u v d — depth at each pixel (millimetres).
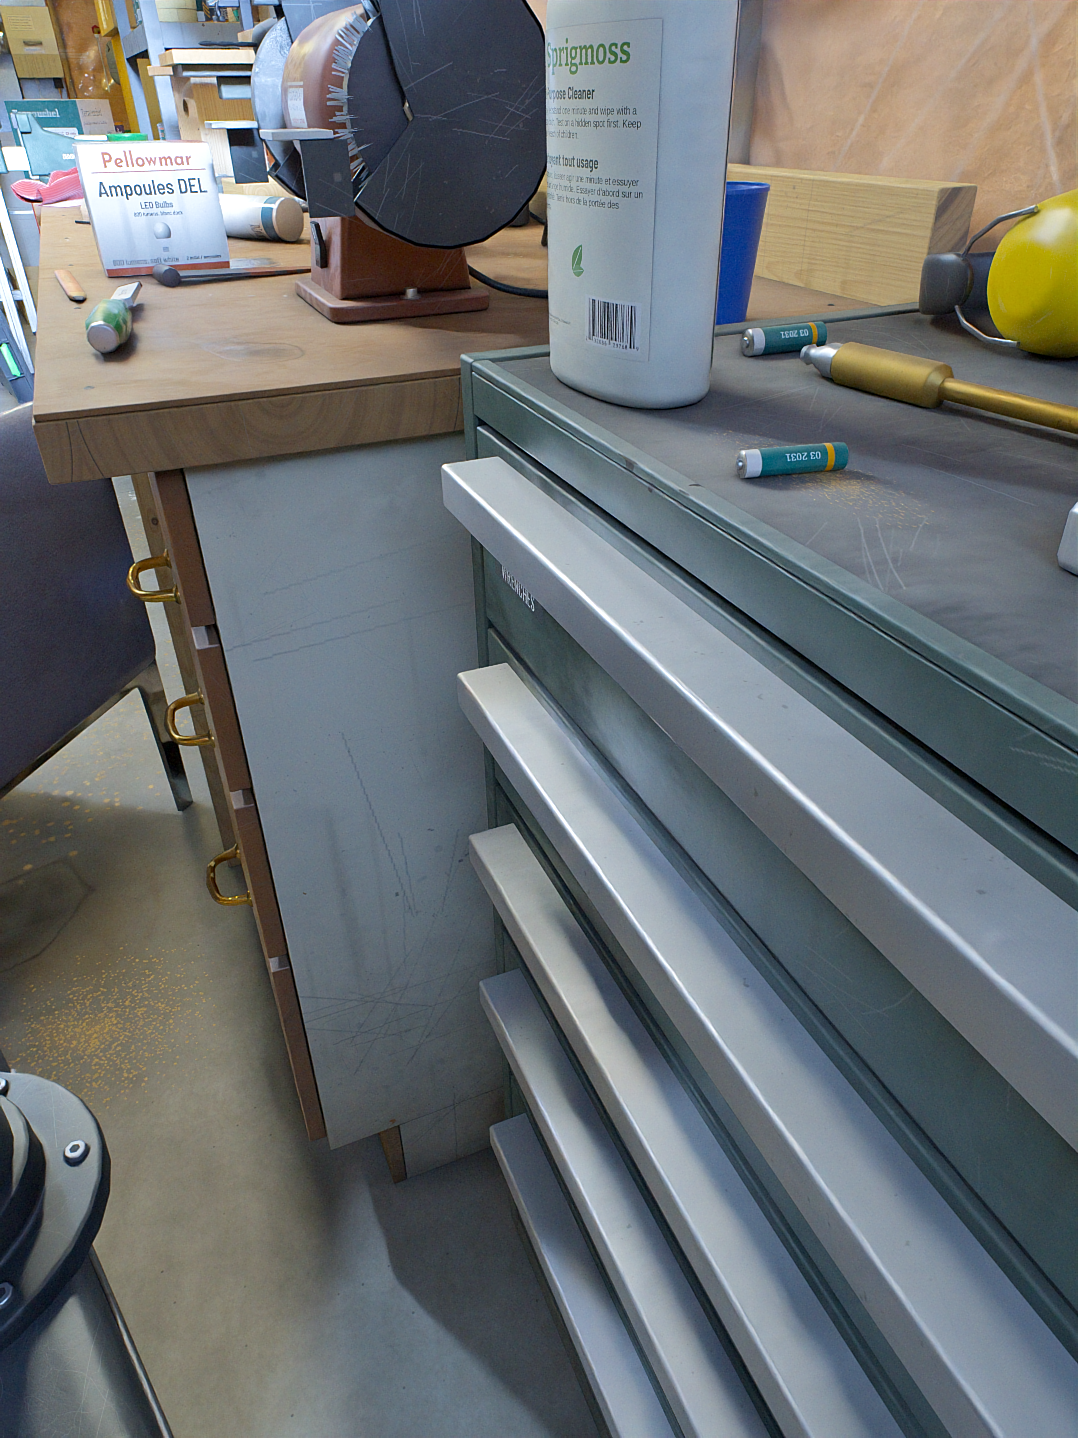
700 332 454
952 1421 282
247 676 750
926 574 308
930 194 759
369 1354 983
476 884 951
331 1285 1039
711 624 373
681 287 438
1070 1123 212
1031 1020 216
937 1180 320
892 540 332
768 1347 403
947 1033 298
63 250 1218
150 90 4072
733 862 400
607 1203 607
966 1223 311
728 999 389
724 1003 388
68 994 1383
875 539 333
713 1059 379
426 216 707
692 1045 395
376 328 791
